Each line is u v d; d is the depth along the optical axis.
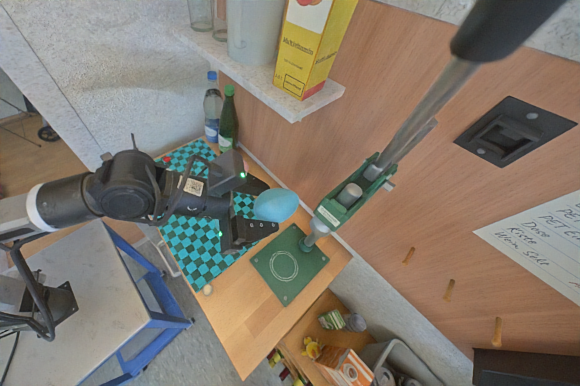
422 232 0.425
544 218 0.280
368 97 0.386
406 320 0.600
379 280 0.611
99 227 0.673
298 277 0.588
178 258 0.612
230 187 0.249
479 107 0.280
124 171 0.232
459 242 0.379
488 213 0.326
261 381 1.119
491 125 0.263
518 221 0.302
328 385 0.690
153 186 0.240
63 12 0.467
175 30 0.538
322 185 0.595
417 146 0.360
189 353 1.172
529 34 0.088
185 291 1.354
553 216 0.273
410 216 0.430
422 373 0.620
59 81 0.542
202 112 0.924
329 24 0.278
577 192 0.249
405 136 0.187
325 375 0.676
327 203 0.293
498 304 0.376
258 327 0.524
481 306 0.401
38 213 0.219
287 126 0.595
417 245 0.448
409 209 0.424
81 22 0.495
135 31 0.574
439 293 0.460
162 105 0.776
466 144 0.305
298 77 0.346
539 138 0.238
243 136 0.821
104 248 0.635
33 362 0.477
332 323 0.704
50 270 0.592
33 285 0.258
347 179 0.313
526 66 0.237
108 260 0.615
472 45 0.099
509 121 0.255
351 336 0.772
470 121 0.294
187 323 1.055
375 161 0.270
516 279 0.337
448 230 0.384
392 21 0.309
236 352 0.493
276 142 0.670
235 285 0.578
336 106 0.445
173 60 0.692
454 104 0.298
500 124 0.255
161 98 0.755
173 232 0.658
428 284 0.472
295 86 0.360
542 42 0.229
